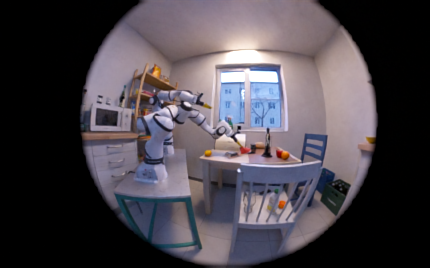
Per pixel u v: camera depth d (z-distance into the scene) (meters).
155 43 1.077
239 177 0.335
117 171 0.433
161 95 0.855
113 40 0.407
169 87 1.476
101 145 0.333
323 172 0.889
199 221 0.604
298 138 1.211
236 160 0.747
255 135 1.334
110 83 0.586
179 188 0.378
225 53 1.526
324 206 0.508
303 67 1.258
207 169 0.759
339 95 0.801
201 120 0.834
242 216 0.396
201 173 1.426
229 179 1.341
